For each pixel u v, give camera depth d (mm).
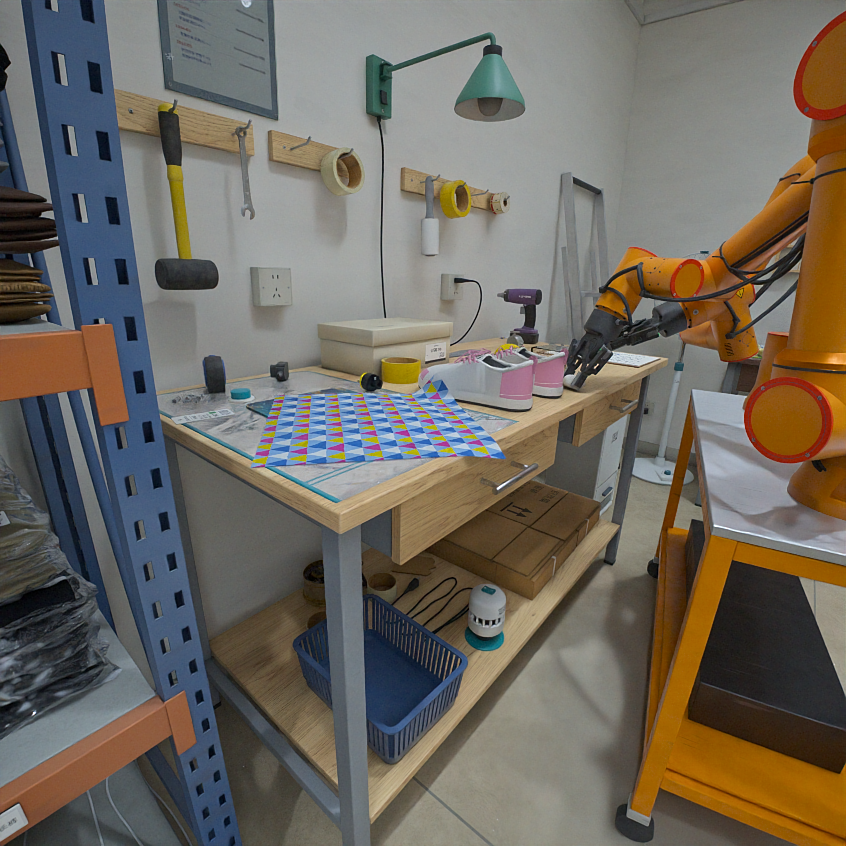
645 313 2673
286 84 967
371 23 1092
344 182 1143
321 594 1196
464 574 1355
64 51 321
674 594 1219
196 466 1010
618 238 2673
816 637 932
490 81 898
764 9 2005
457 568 1382
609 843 837
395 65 1086
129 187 792
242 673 987
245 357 1044
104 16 333
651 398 2762
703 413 1168
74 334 370
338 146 1105
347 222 1179
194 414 747
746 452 898
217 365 873
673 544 1458
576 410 909
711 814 884
